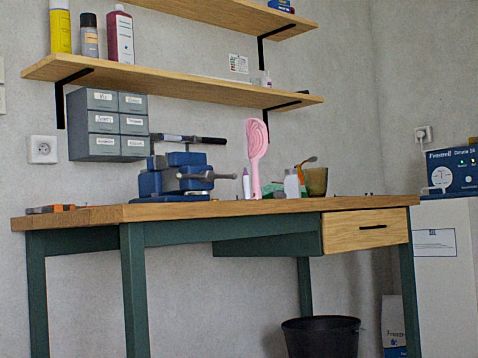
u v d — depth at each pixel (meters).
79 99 1.745
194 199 1.392
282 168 2.515
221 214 1.424
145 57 2.044
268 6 2.407
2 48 1.678
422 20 2.936
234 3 2.080
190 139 2.105
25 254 1.672
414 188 2.975
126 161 1.909
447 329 2.327
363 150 2.981
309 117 2.684
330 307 2.667
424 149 2.933
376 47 3.131
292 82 2.618
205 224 1.436
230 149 2.302
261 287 2.356
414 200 2.109
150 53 2.062
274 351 2.376
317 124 2.723
